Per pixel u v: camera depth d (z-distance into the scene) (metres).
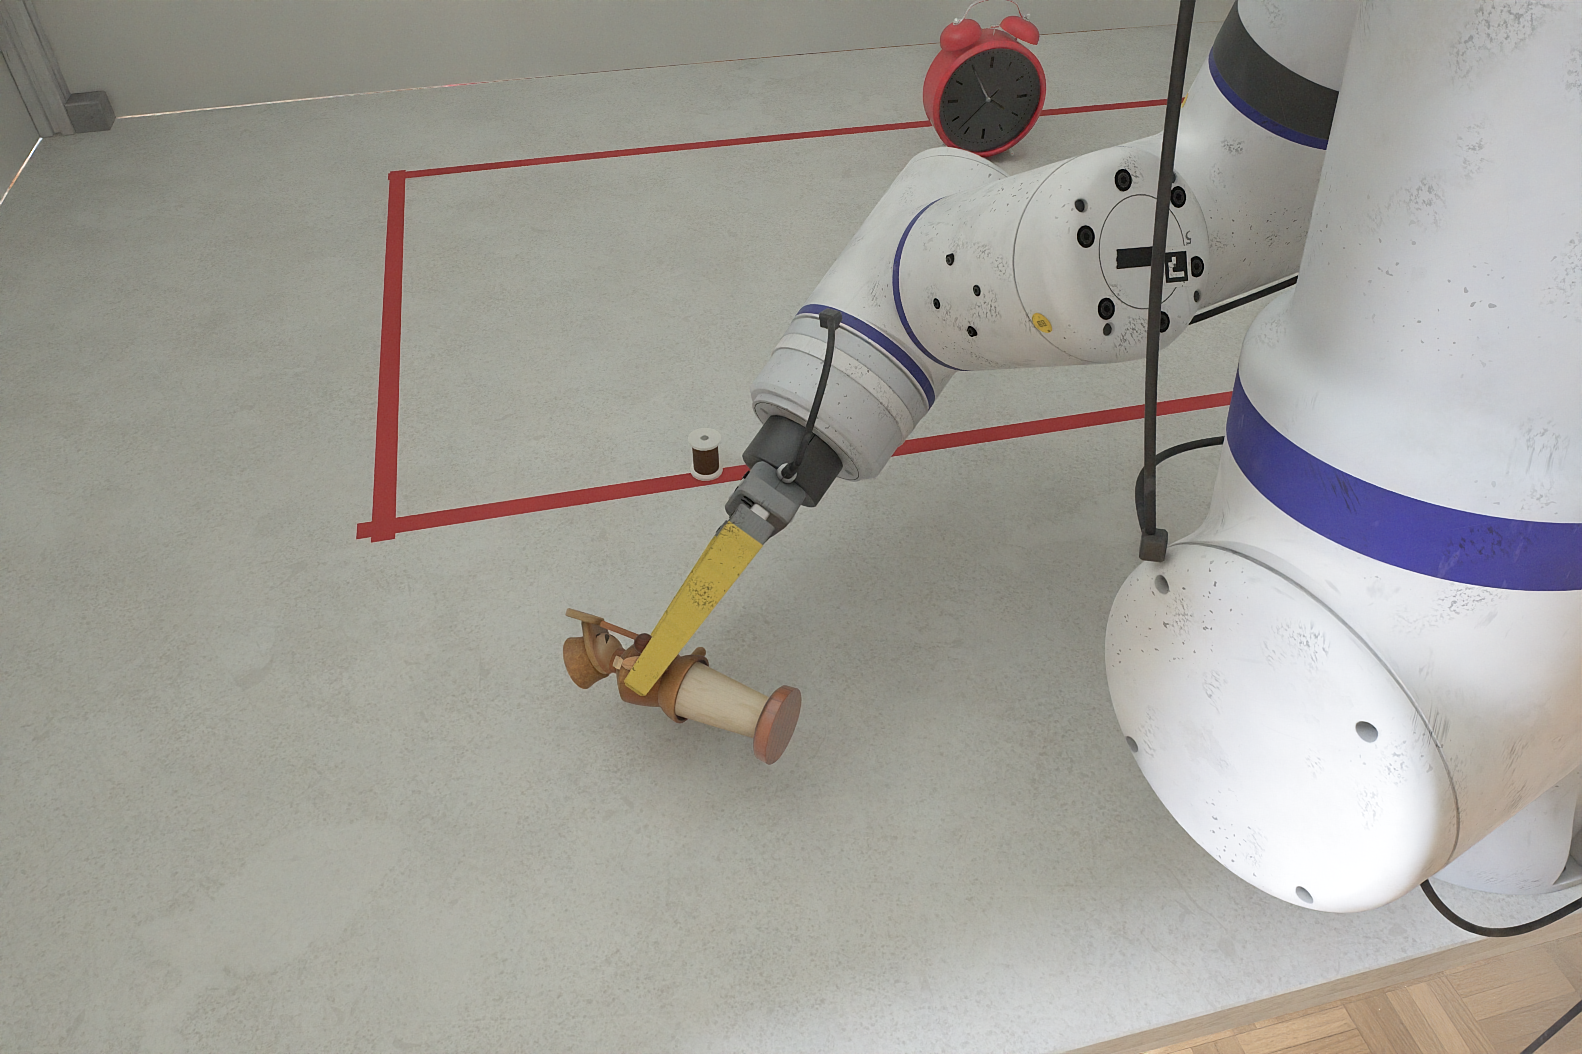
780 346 0.651
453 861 0.608
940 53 1.190
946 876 0.603
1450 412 0.335
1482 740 0.375
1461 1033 1.414
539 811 0.632
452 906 0.589
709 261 1.085
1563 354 0.311
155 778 0.646
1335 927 0.580
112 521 0.809
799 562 0.780
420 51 1.374
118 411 0.907
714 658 0.715
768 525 0.603
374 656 0.716
